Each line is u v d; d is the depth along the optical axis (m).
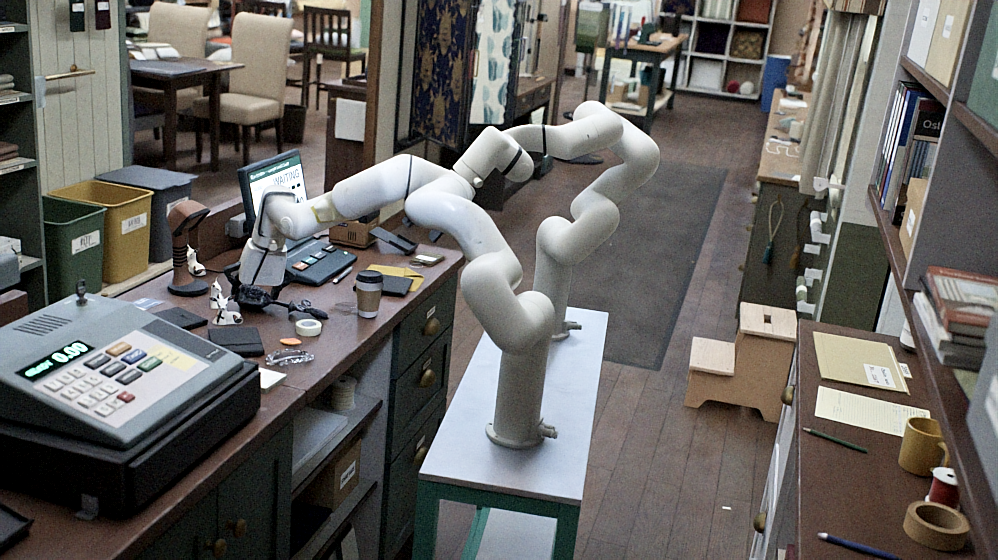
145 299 2.315
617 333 4.883
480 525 2.927
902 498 1.823
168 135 6.484
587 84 8.524
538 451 1.999
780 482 2.371
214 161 7.066
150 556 1.531
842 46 3.660
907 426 1.915
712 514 3.393
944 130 1.617
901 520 1.749
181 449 1.590
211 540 1.716
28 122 3.598
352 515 2.491
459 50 5.355
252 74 7.410
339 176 6.238
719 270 6.048
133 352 1.678
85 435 1.498
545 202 7.199
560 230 2.431
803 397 2.207
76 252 3.900
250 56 7.388
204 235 2.573
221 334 2.136
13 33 3.500
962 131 1.610
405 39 5.780
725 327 5.124
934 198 1.654
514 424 1.999
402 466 2.756
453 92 5.452
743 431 4.014
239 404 1.755
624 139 2.450
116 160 4.623
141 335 1.744
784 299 4.913
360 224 2.801
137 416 1.540
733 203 7.743
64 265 3.858
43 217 4.121
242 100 7.184
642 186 7.969
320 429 2.329
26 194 3.699
